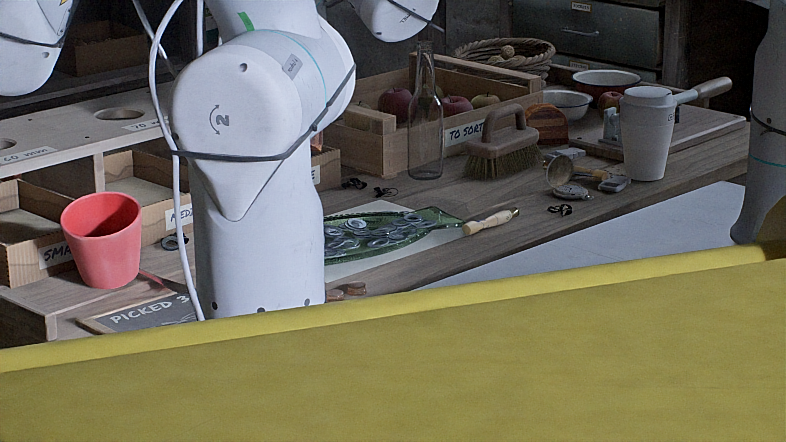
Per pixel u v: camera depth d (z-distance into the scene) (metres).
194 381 0.662
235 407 0.637
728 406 0.633
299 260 1.508
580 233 2.249
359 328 0.716
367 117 2.810
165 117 2.383
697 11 4.460
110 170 2.529
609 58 4.486
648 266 0.879
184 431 0.616
